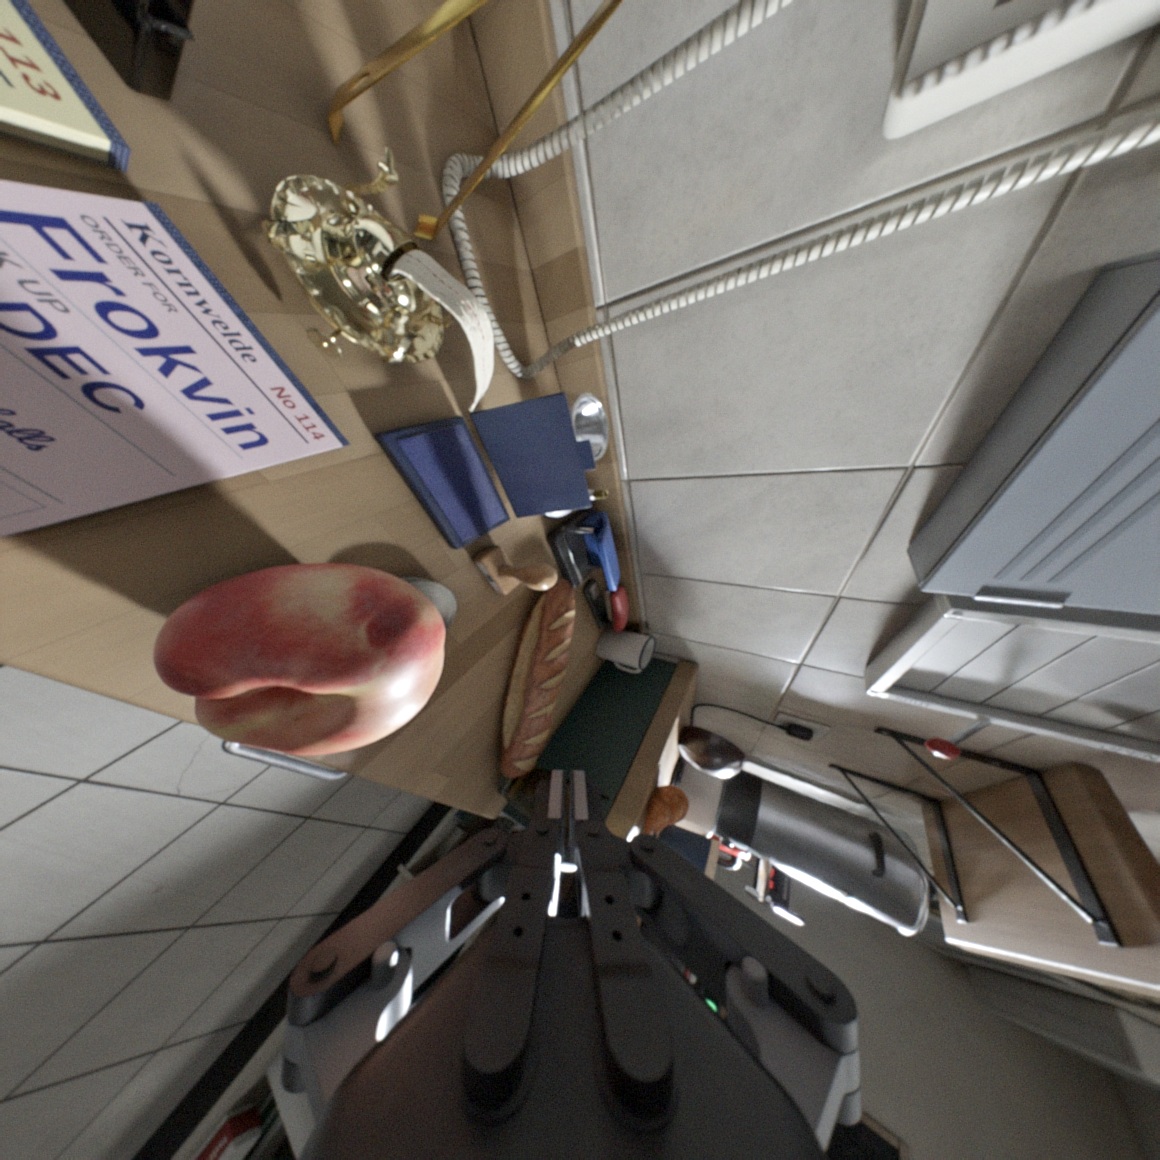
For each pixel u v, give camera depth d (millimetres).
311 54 144
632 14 175
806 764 765
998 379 211
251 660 85
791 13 156
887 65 155
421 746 292
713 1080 56
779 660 524
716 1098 54
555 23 187
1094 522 187
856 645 429
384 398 201
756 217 206
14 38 90
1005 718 359
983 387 216
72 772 585
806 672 516
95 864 634
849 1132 1358
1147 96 137
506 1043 56
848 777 680
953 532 237
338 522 196
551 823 118
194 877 767
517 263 259
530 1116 52
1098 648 277
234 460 144
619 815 439
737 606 475
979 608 287
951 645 337
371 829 1159
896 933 1782
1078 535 194
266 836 877
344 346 178
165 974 764
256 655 86
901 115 146
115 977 694
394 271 145
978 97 144
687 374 287
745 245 217
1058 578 214
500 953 71
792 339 240
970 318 198
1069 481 180
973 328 200
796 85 169
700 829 912
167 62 106
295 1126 798
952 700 386
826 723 598
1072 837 384
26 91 93
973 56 124
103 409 114
